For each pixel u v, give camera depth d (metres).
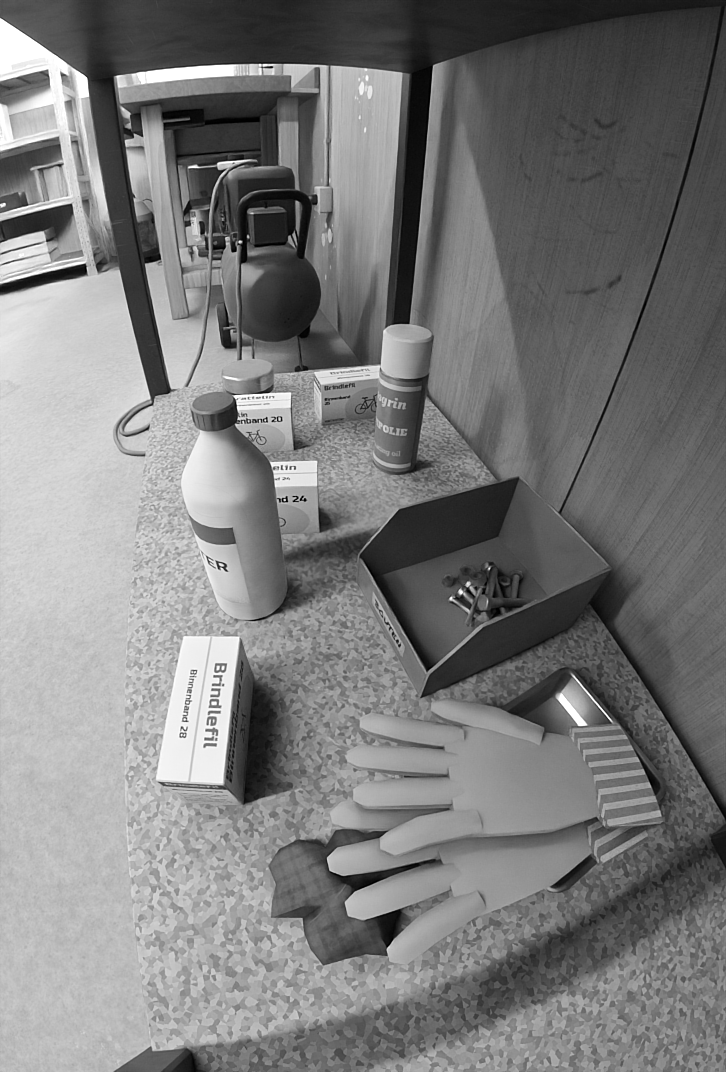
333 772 0.343
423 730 0.314
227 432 0.314
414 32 0.312
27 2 0.152
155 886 0.270
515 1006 0.215
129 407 1.095
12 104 1.744
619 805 0.261
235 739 0.309
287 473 0.498
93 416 1.066
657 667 0.421
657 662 0.421
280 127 1.202
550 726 0.368
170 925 0.251
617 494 0.449
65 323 1.695
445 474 0.629
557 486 0.552
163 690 0.387
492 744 0.306
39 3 0.159
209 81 0.977
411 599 0.466
